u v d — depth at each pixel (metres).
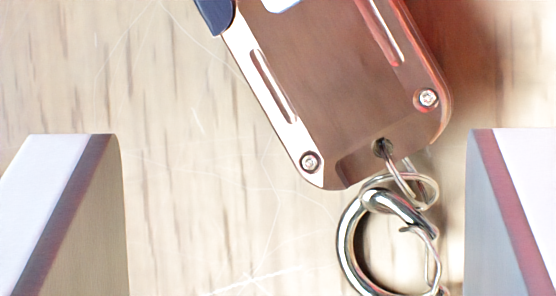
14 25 0.230
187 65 0.225
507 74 0.214
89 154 0.109
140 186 0.229
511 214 0.095
